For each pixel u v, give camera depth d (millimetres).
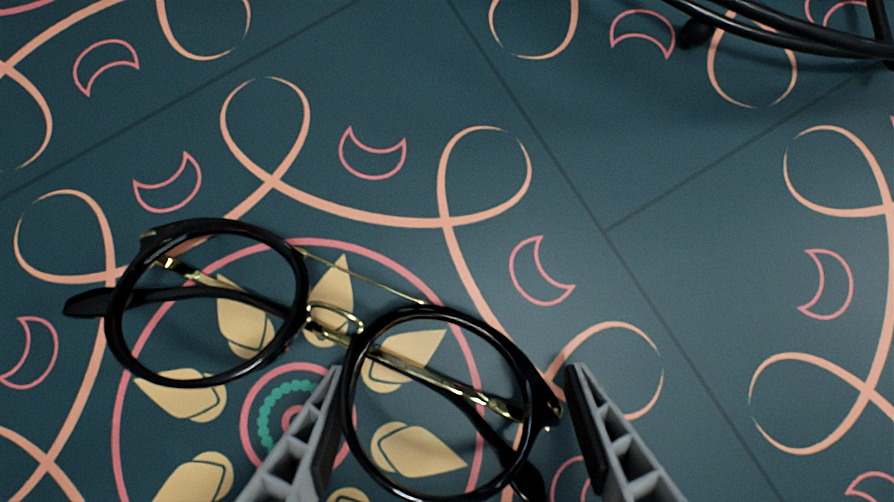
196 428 130
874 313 133
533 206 138
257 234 124
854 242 136
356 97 143
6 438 130
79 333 134
